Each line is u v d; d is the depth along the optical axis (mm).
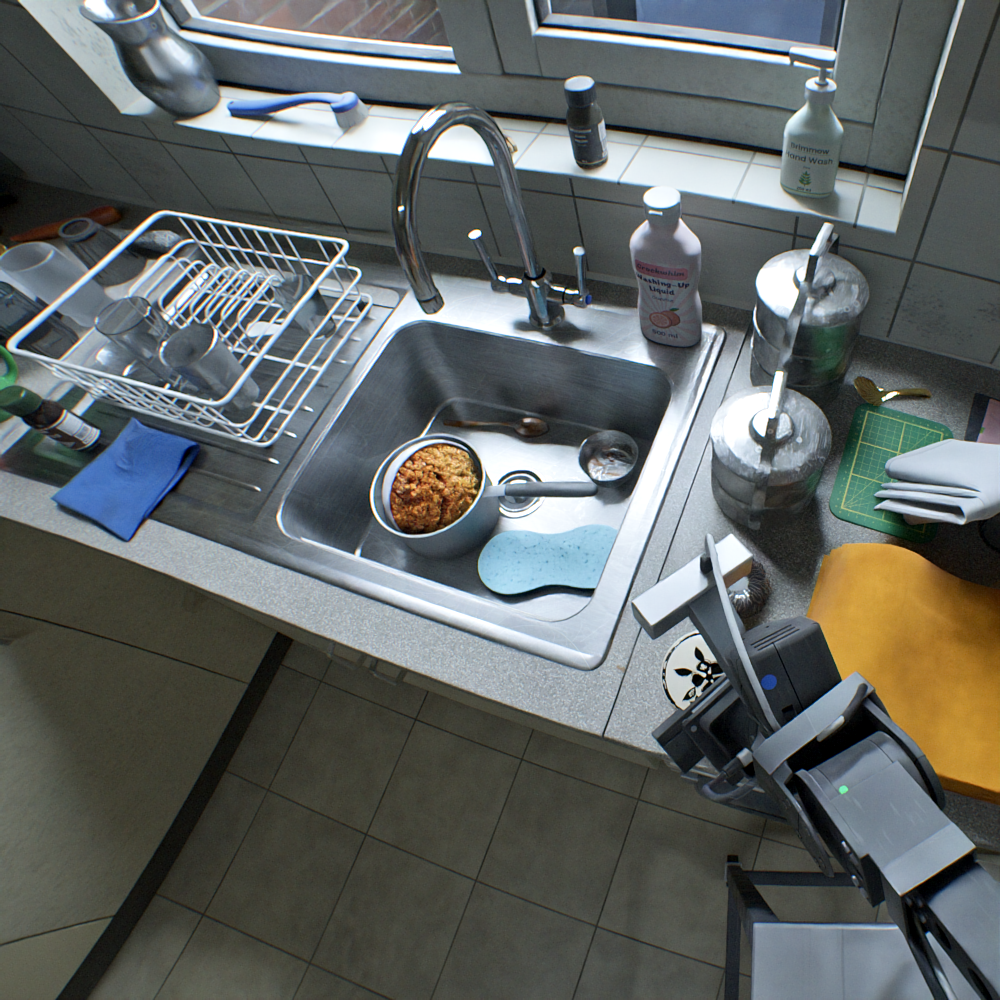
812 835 307
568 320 873
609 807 1420
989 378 828
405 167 507
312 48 829
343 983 1241
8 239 997
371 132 820
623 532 725
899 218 692
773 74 690
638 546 715
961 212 654
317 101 804
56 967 1096
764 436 605
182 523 733
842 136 663
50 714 964
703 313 879
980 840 575
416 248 547
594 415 967
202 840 1368
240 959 1259
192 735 1254
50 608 925
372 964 1259
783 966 538
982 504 511
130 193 1030
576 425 999
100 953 1229
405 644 669
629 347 849
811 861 1362
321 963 1258
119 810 1124
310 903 1312
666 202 651
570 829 1397
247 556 717
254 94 880
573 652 662
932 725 581
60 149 982
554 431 996
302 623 679
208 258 964
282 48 837
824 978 533
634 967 1265
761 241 777
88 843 1082
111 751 1080
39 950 1059
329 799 1417
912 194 654
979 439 775
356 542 904
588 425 994
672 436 783
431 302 597
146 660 1109
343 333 883
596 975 1257
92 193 1054
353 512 884
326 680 1549
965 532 724
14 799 950
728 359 841
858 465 763
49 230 983
